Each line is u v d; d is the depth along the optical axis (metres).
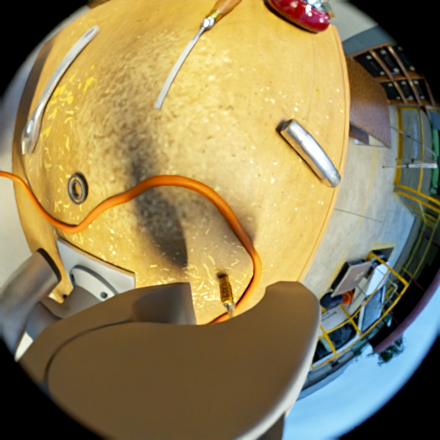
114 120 0.091
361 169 1.046
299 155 0.119
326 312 2.263
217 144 0.111
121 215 0.126
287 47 0.070
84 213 0.119
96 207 0.113
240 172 0.122
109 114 0.087
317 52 0.067
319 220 0.149
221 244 0.147
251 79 0.089
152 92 0.087
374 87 0.335
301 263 0.172
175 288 0.083
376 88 0.333
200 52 0.074
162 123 0.100
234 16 0.050
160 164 0.113
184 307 0.086
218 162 0.117
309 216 0.145
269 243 0.153
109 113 0.087
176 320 0.076
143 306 0.054
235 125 0.106
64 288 0.168
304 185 0.131
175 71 0.078
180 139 0.107
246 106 0.100
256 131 0.109
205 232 0.141
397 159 0.939
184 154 0.112
